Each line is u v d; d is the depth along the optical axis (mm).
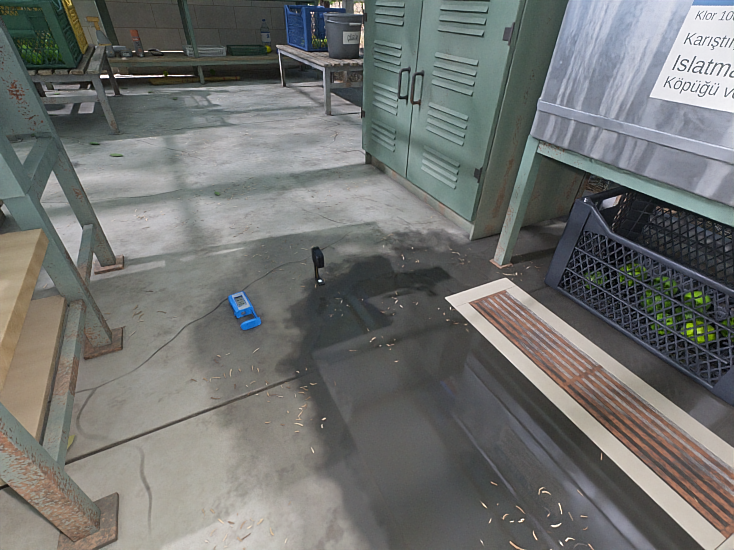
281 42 4473
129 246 1345
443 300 1148
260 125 2629
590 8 830
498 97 1134
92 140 2253
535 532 655
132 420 805
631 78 792
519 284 1225
